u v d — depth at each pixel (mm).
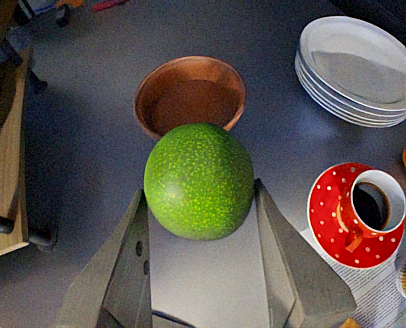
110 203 383
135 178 397
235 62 481
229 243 337
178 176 110
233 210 113
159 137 291
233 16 554
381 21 439
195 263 330
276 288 104
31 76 486
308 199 326
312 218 317
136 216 123
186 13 581
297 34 503
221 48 505
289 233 100
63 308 81
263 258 129
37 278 341
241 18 547
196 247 340
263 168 378
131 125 444
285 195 356
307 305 74
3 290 335
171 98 360
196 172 109
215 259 330
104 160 419
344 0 513
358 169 338
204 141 119
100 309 81
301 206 345
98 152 428
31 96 527
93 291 87
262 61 475
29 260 355
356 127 388
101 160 420
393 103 302
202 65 351
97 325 76
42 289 333
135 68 510
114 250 103
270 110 422
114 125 449
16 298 328
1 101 405
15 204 301
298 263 88
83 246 358
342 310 70
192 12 580
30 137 469
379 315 261
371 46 385
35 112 500
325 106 357
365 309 270
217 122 332
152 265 336
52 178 418
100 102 480
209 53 501
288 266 88
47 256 356
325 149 378
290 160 378
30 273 346
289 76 451
